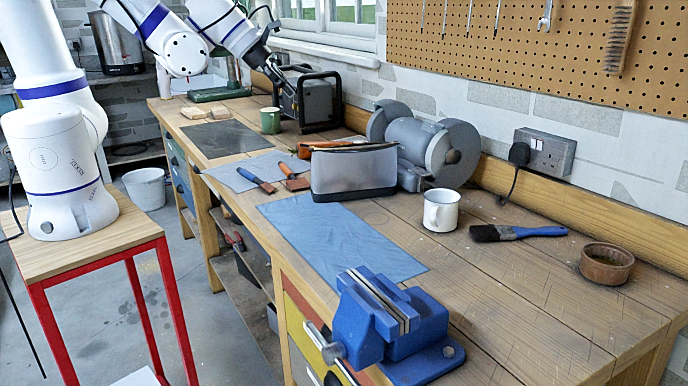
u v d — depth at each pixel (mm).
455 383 646
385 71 1576
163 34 995
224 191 1320
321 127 1820
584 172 1011
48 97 1074
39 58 1050
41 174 978
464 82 1263
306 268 924
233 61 2464
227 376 1809
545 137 1032
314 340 1039
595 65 909
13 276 2507
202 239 2182
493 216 1112
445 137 1124
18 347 1995
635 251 926
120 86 4010
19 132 937
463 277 882
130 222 1102
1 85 3125
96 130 1133
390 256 956
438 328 689
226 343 1980
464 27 1185
